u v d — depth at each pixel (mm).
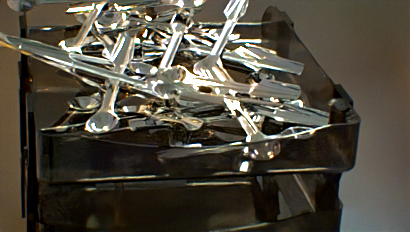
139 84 919
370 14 1767
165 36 1088
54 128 868
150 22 1068
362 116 1390
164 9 1742
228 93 922
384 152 1296
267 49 1012
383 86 1486
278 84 890
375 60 1576
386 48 1624
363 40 1652
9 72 1470
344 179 1227
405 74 1531
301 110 902
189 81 941
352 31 1687
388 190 1207
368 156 1284
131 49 958
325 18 1739
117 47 962
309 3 1805
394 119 1386
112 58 947
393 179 1232
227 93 922
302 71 963
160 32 1060
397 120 1384
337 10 1778
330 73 1521
